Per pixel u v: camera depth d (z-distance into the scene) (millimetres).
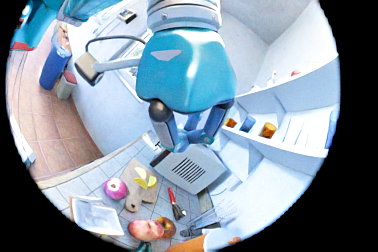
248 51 1115
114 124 1029
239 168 376
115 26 1372
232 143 637
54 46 629
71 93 1181
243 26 1219
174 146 76
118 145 970
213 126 77
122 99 1089
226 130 539
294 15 379
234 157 492
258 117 569
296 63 369
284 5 423
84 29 1532
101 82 1164
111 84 1143
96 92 1138
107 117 1053
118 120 1037
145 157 488
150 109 60
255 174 252
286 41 601
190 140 98
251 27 1159
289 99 271
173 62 53
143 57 64
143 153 510
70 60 1359
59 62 762
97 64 65
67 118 874
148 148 603
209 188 404
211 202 272
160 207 204
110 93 1118
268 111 475
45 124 447
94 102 1109
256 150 310
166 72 55
